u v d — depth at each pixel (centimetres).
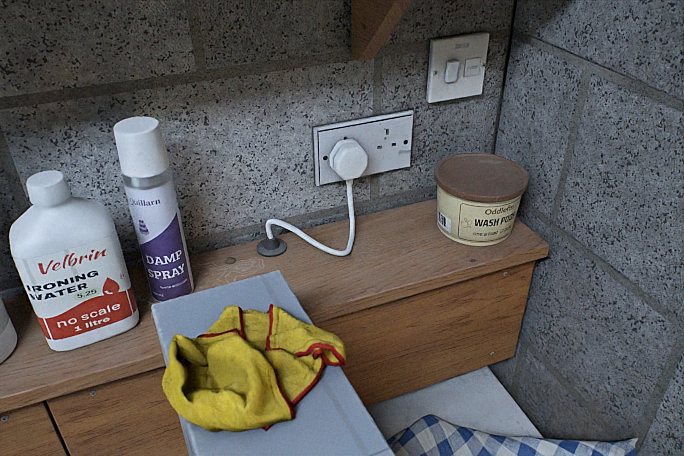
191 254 79.6
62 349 64.0
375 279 74.4
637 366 72.4
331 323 74.3
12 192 66.4
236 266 77.0
